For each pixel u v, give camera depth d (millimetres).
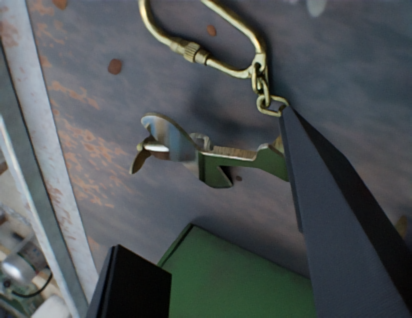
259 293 201
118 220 267
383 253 59
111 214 266
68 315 2579
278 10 132
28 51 207
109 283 112
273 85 150
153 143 176
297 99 149
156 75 175
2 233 3228
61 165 259
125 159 222
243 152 159
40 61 209
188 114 180
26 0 187
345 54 130
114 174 236
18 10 192
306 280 206
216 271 208
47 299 2629
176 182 212
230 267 210
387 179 150
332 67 135
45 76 214
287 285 204
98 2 166
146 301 116
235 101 163
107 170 238
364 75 131
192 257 213
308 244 66
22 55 228
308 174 76
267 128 163
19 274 2184
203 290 201
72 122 227
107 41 177
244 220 204
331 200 68
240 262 212
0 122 253
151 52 169
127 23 166
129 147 214
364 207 73
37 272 2270
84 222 294
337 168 81
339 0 121
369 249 57
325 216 67
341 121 145
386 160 145
